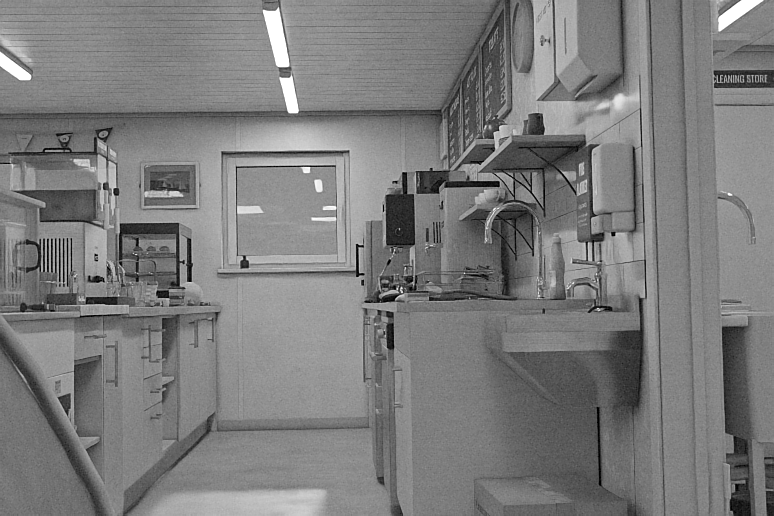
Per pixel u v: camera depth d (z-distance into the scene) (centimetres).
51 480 92.8
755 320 276.2
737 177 592.7
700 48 266.9
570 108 358.8
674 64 266.4
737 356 284.7
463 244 486.6
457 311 324.9
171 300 633.6
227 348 763.5
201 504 479.9
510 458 323.4
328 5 500.9
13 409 89.6
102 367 385.7
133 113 767.4
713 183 265.3
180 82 667.0
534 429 324.2
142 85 674.0
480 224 487.4
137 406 461.3
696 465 260.6
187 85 676.4
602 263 297.1
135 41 562.3
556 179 380.3
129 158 766.9
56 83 663.6
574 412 325.0
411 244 546.6
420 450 322.3
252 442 694.2
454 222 486.9
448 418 323.2
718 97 592.7
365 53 598.2
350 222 774.2
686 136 264.4
